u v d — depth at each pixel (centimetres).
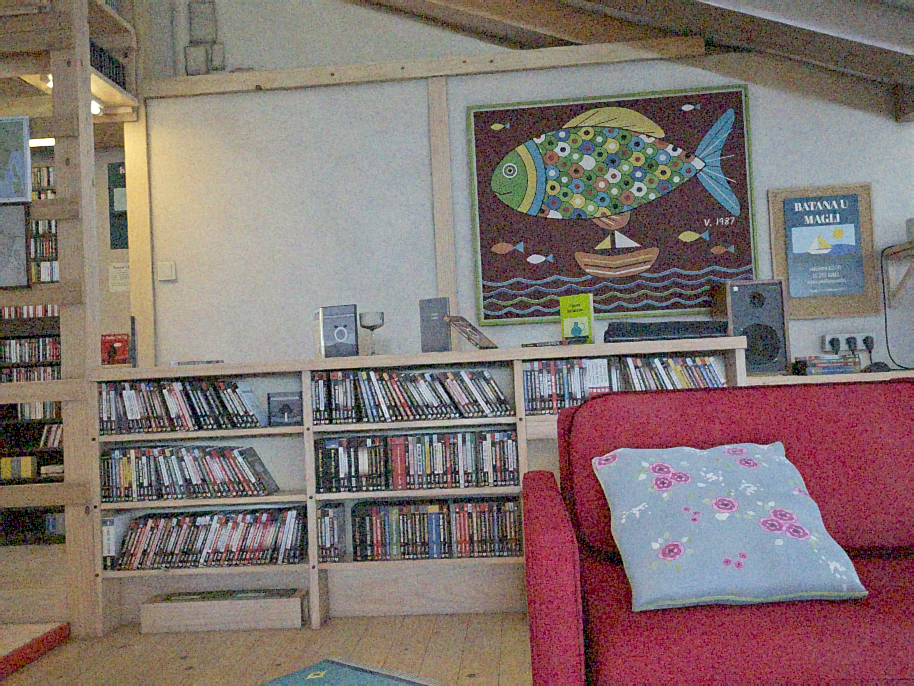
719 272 363.4
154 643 294.1
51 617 307.3
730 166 364.8
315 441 303.8
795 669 135.5
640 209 367.2
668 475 174.2
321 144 381.9
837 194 361.8
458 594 310.3
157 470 310.6
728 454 180.2
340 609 313.6
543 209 370.7
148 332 382.9
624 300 366.2
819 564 154.8
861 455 185.3
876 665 134.7
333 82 379.0
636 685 136.9
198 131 386.9
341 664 259.6
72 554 307.3
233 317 382.0
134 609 320.0
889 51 305.0
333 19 419.9
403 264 376.7
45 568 402.4
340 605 313.7
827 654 136.0
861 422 187.9
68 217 310.4
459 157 376.5
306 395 303.4
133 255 384.9
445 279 373.2
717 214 364.5
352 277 378.3
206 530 305.7
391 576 312.6
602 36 378.0
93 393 309.9
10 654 272.0
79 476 308.3
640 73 371.5
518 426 296.8
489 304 371.0
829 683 134.6
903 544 185.8
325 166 381.4
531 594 140.6
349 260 378.7
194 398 308.0
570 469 199.9
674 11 323.0
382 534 300.2
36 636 290.0
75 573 306.9
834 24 305.6
